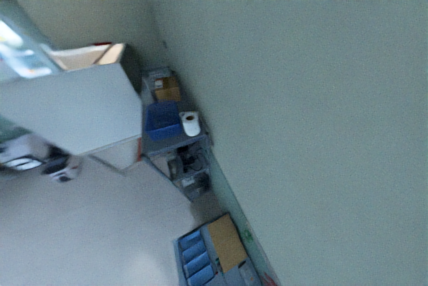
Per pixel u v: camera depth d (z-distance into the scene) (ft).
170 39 3.014
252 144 0.951
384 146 0.290
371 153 0.318
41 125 2.917
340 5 0.278
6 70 5.490
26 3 3.504
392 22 0.222
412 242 0.289
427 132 0.225
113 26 4.784
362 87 0.294
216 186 4.041
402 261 0.317
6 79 5.389
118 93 3.291
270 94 0.607
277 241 1.067
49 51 8.082
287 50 0.445
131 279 3.811
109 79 2.948
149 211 5.264
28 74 10.317
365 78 0.284
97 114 3.418
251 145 0.971
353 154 0.359
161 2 2.512
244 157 1.175
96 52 4.855
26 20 7.195
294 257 0.875
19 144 4.552
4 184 5.967
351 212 0.413
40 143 5.305
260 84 0.648
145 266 4.043
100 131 3.842
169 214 5.199
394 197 0.299
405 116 0.245
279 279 1.325
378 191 0.327
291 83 0.479
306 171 0.550
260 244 1.582
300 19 0.368
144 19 5.036
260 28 0.519
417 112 0.230
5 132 5.686
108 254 4.229
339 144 0.388
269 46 0.511
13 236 4.476
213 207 5.408
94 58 4.961
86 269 3.932
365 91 0.292
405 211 0.286
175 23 1.955
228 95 1.054
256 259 2.095
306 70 0.409
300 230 0.717
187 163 3.179
